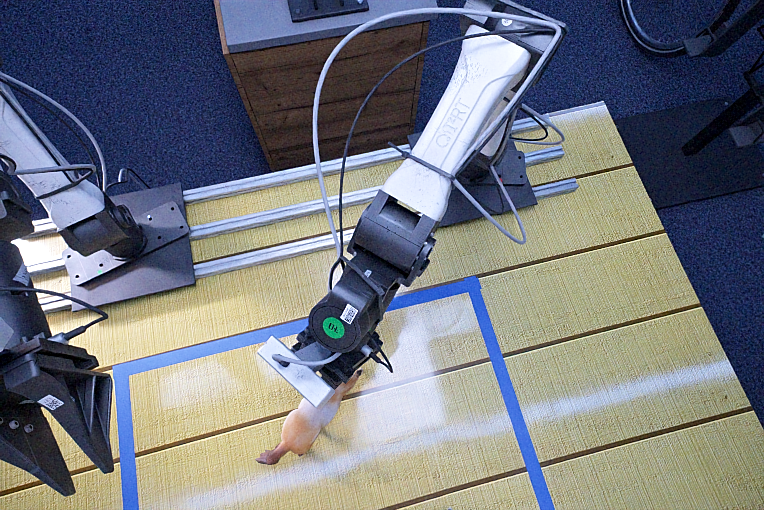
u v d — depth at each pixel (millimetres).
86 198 676
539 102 2079
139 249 823
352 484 756
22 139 606
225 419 782
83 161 1930
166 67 2084
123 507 739
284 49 1273
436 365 818
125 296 815
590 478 769
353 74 1424
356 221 899
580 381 816
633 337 843
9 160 452
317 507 745
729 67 2159
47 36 2114
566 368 822
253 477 756
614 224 910
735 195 1959
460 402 800
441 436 782
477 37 461
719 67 2158
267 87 1391
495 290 863
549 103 2079
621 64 2153
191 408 786
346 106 1557
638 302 863
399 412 792
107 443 414
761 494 770
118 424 776
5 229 422
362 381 806
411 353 823
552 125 622
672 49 1975
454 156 473
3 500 740
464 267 875
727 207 1941
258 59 1285
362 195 897
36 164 626
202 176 1924
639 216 917
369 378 808
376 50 1355
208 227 867
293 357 517
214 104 2032
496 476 766
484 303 854
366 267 501
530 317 849
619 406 805
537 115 597
